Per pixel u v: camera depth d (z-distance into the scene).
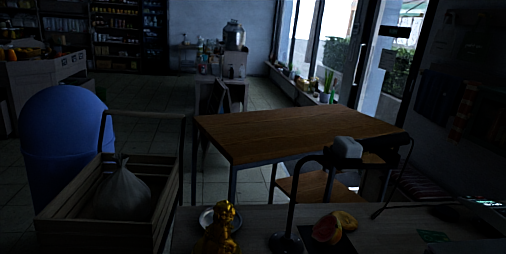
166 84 6.127
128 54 6.975
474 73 1.852
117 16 6.675
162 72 6.846
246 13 7.070
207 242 0.635
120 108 4.477
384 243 0.830
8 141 3.178
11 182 2.484
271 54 7.185
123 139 3.451
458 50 2.019
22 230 1.984
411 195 1.958
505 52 1.707
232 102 3.750
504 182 1.695
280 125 1.487
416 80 2.406
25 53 3.378
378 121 1.683
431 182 2.040
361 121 1.657
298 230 0.852
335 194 1.849
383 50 2.916
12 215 2.112
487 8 1.821
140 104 4.736
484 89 1.559
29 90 3.222
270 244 0.779
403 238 0.856
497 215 0.865
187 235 0.797
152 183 1.555
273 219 0.889
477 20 1.789
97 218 1.275
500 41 1.737
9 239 1.902
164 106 4.736
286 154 1.230
